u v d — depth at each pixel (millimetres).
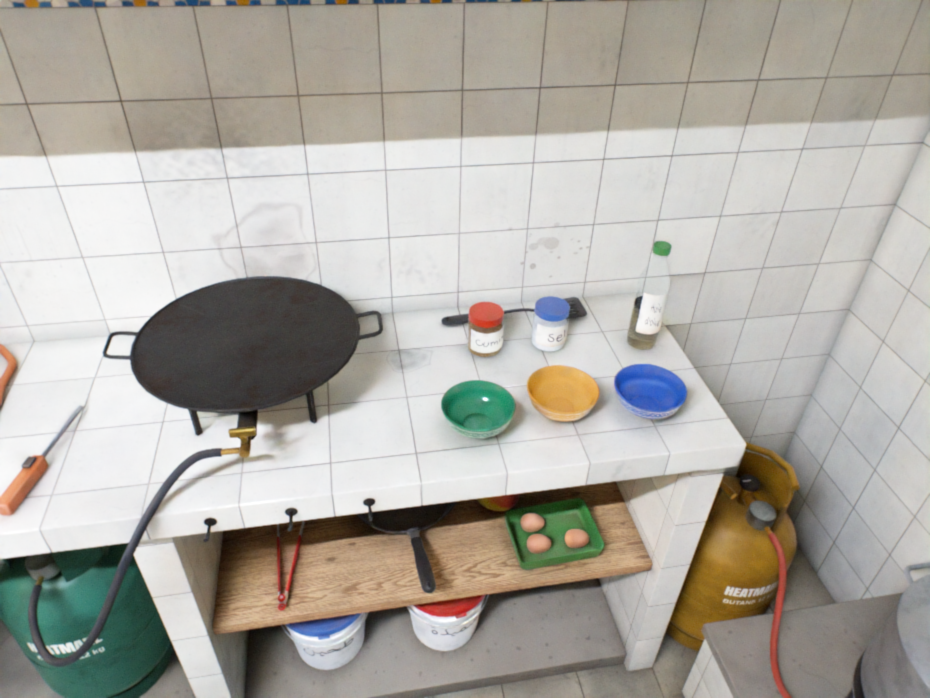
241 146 1296
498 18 1239
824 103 1455
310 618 1474
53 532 1103
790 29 1346
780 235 1645
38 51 1145
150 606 1583
